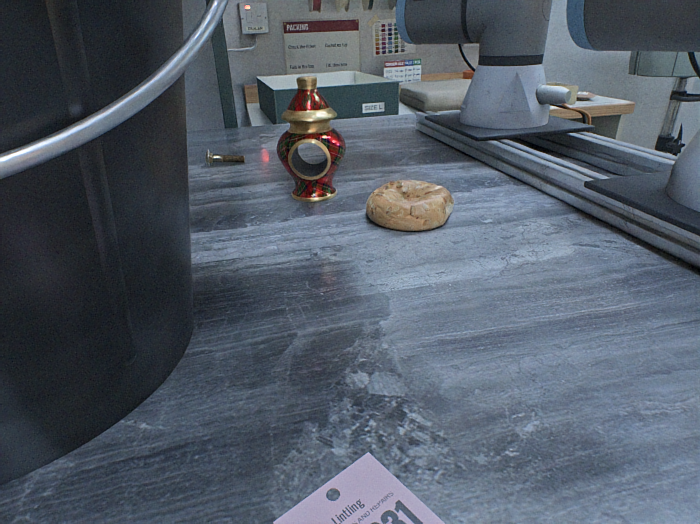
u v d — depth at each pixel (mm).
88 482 196
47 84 145
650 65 1438
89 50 154
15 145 143
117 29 162
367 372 252
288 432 216
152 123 193
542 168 500
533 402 228
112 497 189
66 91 150
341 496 185
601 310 297
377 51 1613
